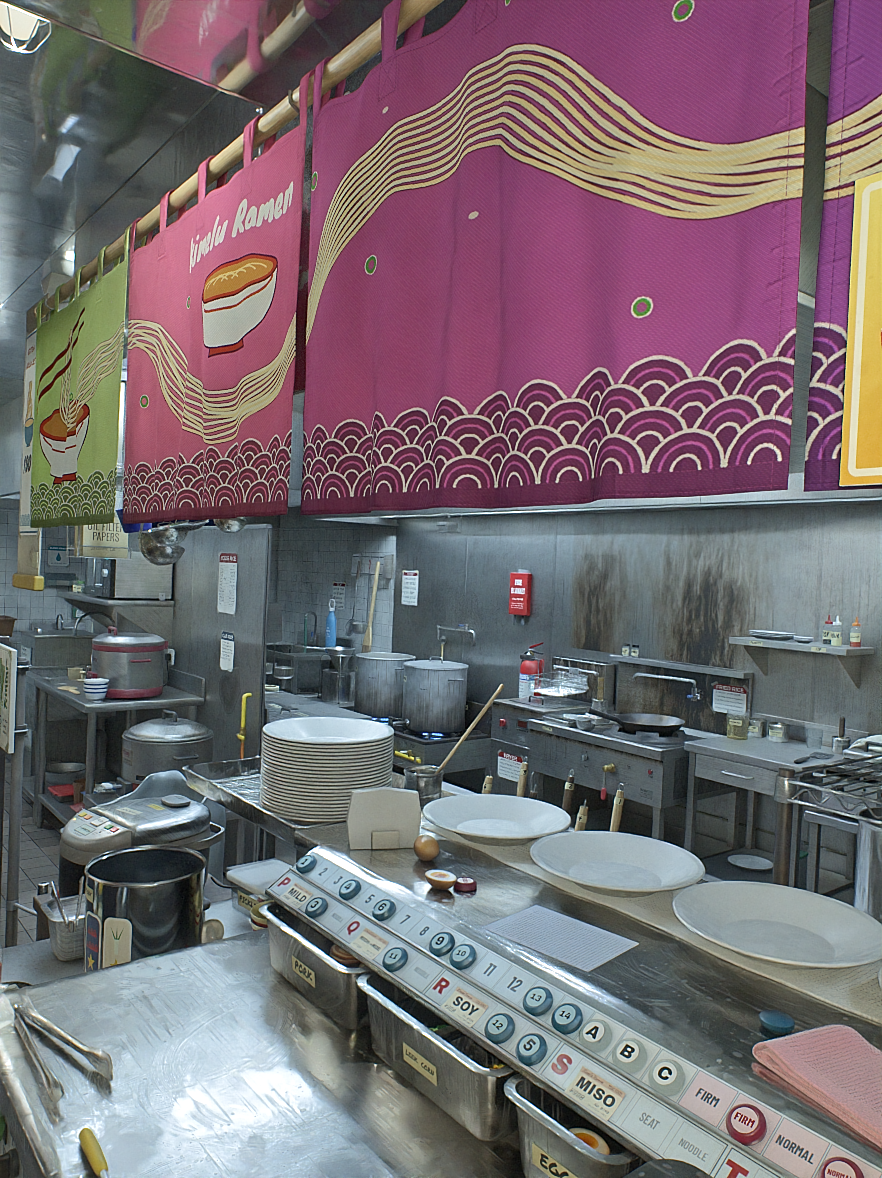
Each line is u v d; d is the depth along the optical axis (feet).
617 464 2.365
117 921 5.265
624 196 2.401
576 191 2.552
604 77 2.485
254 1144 3.241
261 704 13.194
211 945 4.905
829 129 1.969
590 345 2.533
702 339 2.238
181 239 5.053
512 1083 3.153
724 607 15.277
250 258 4.298
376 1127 3.372
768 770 12.415
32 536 8.103
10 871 7.426
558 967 3.603
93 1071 3.653
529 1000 3.402
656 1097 2.891
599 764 14.331
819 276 1.979
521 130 2.682
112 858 5.827
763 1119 2.664
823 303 1.970
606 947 3.813
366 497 3.504
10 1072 3.618
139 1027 4.013
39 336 7.589
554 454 2.626
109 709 13.755
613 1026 3.193
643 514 16.734
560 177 2.572
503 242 2.793
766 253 2.064
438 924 4.032
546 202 2.600
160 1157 3.146
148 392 5.381
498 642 19.928
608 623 17.355
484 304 2.905
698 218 2.277
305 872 4.800
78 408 6.432
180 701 14.484
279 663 24.208
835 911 4.057
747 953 3.506
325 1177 3.082
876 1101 2.690
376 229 3.416
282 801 5.720
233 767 7.140
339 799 5.676
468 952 3.754
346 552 25.170
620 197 2.412
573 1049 3.175
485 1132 3.280
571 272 2.568
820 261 1.978
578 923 4.064
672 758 13.469
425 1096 3.586
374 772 5.820
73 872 6.643
